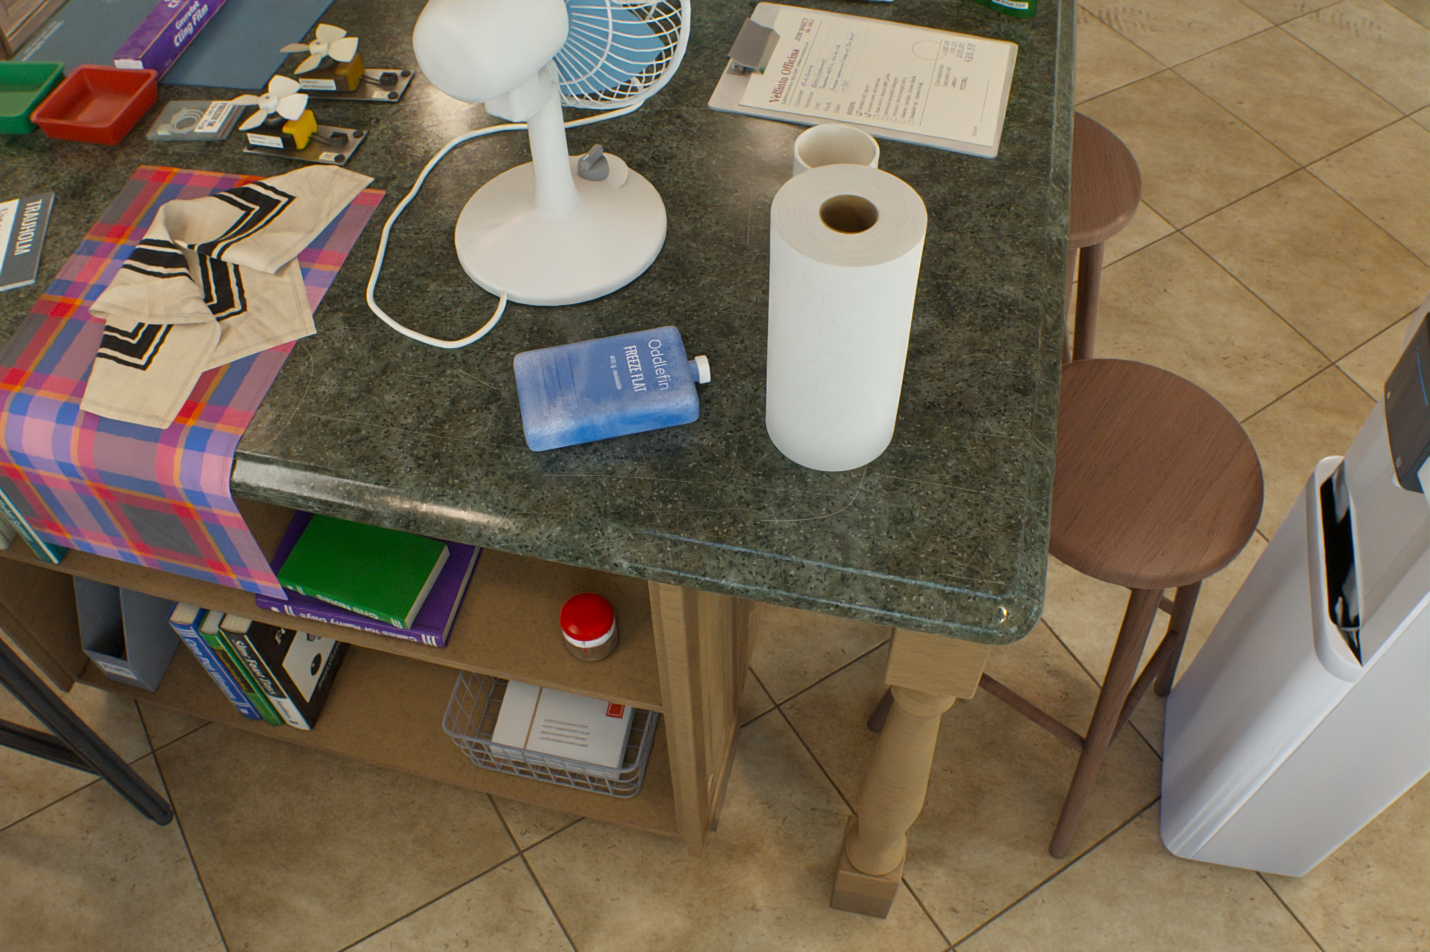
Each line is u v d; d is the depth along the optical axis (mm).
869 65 1308
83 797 1768
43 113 1277
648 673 1339
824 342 857
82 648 1681
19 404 1047
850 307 824
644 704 1321
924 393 1027
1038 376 1044
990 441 995
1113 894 1657
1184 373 2239
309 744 1699
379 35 1383
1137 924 1629
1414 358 1055
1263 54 2891
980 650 987
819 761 1796
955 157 1217
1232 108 2746
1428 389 1011
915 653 1016
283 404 1037
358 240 1161
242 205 1194
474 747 1692
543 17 892
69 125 1252
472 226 1138
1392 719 1241
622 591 1403
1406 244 2460
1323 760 1349
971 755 1794
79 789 1778
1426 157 2648
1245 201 2539
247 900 1674
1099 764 1520
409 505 984
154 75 1298
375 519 991
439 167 1225
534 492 974
